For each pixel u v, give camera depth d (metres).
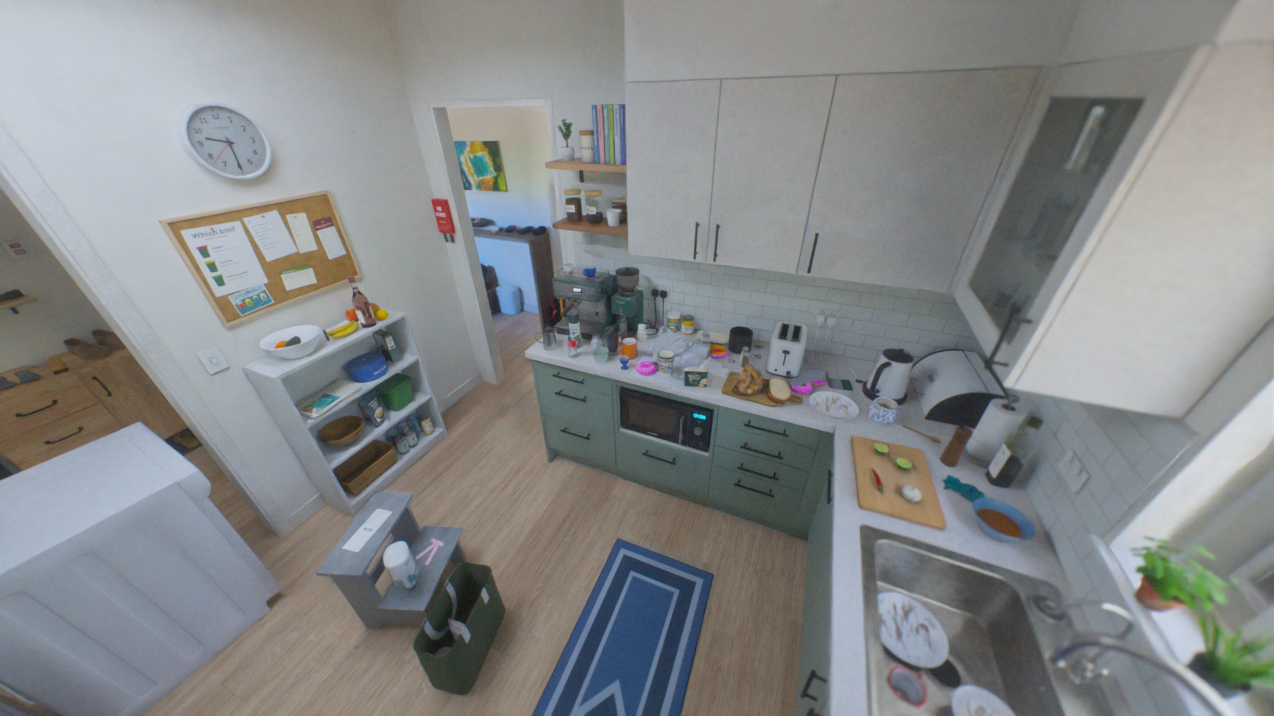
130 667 1.610
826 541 1.615
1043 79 1.207
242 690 1.739
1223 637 0.775
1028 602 1.129
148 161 1.617
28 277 2.423
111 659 1.557
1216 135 0.743
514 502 2.519
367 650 1.854
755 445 2.004
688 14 1.499
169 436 2.821
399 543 1.759
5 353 2.404
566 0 1.920
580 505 2.493
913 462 1.534
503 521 2.406
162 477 1.604
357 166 2.327
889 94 1.375
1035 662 1.042
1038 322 0.986
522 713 1.655
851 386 1.970
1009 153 1.310
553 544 2.277
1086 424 1.235
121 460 1.685
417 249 2.784
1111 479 1.108
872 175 1.500
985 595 1.233
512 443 2.953
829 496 1.531
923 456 1.559
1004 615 1.189
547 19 1.992
